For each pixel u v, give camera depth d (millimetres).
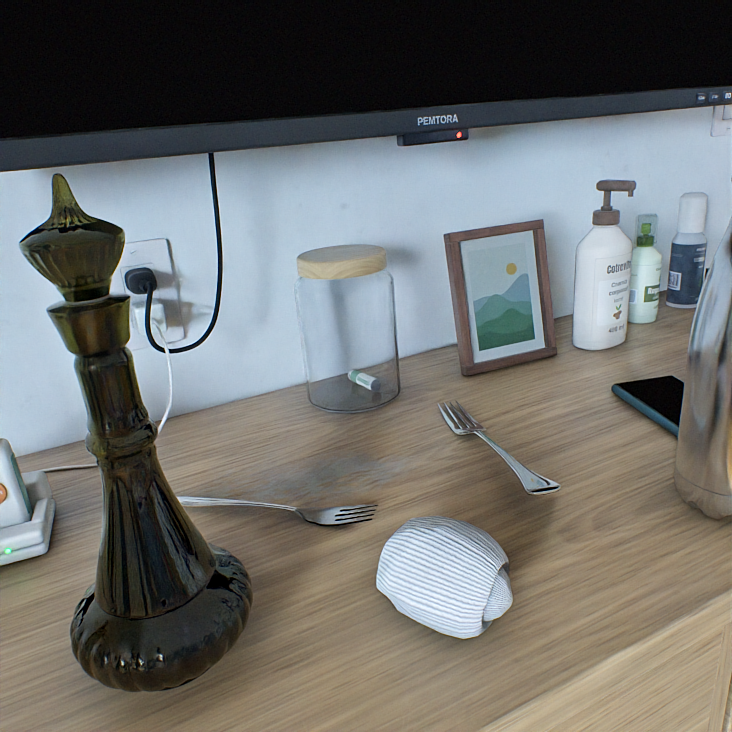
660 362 736
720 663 449
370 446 599
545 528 458
